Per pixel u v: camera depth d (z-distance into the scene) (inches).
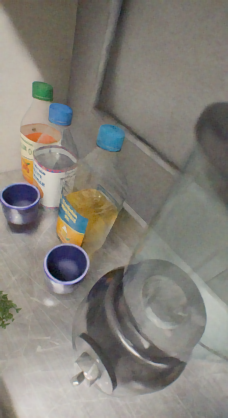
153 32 11.98
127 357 8.21
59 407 10.57
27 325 12.54
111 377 8.52
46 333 12.55
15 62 15.59
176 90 12.15
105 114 16.07
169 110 12.90
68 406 10.68
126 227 18.04
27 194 17.81
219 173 2.97
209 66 10.50
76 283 12.84
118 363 8.45
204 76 10.82
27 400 10.41
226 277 3.33
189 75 11.34
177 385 12.71
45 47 16.18
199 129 3.65
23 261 15.18
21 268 14.79
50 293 14.21
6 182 19.96
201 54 10.58
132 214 17.02
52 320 13.12
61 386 11.12
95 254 17.42
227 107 4.37
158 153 14.00
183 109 12.23
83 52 16.58
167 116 13.14
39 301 13.66
